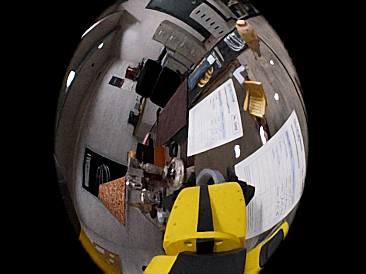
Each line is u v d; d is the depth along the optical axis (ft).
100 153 4.970
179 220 0.301
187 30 6.184
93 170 4.320
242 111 0.996
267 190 0.510
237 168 0.878
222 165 1.127
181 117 2.081
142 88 4.194
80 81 2.648
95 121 5.145
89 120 4.733
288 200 0.190
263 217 0.440
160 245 5.470
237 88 1.090
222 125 1.175
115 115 6.415
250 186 0.414
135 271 1.680
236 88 1.106
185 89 2.213
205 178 1.153
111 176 5.195
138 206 2.148
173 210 0.367
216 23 3.945
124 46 6.516
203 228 0.204
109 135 5.802
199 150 1.455
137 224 5.228
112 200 1.547
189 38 5.462
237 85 1.093
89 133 4.617
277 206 0.325
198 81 1.805
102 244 2.001
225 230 0.204
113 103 6.465
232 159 1.022
